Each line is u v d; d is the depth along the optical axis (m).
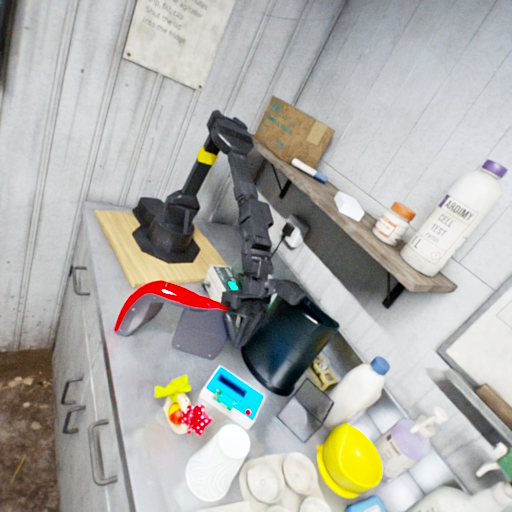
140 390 0.600
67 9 0.748
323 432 0.714
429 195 0.774
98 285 0.764
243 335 0.625
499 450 0.522
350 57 1.007
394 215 0.693
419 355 0.754
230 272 0.938
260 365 0.746
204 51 0.939
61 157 0.940
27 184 0.940
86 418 0.782
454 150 0.739
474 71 0.720
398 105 0.861
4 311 1.154
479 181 0.570
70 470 0.881
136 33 0.836
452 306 0.709
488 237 0.668
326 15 1.047
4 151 0.863
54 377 1.259
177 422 0.548
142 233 0.985
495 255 0.655
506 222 0.646
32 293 1.164
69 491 0.873
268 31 0.995
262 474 0.570
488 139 0.686
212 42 0.934
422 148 0.799
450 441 0.683
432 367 0.728
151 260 0.913
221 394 0.627
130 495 0.472
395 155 0.855
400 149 0.845
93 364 0.788
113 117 0.941
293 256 1.118
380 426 0.795
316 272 1.029
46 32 0.757
